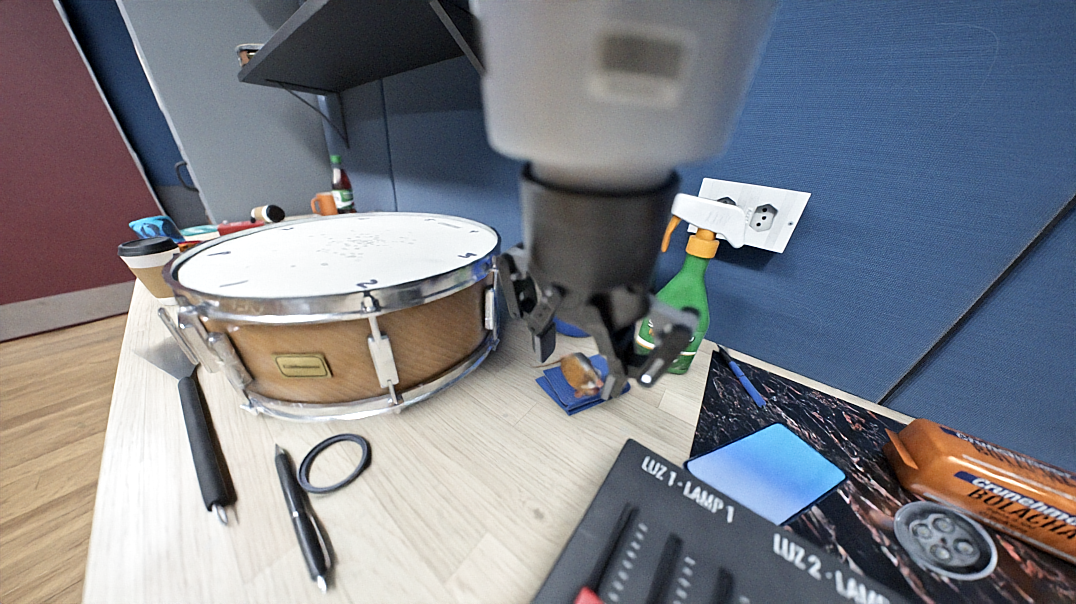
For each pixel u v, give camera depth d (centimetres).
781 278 35.4
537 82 6.9
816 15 25.0
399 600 14.7
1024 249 22.2
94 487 82.6
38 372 121.5
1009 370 24.8
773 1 6.1
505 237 64.3
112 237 158.4
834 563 13.8
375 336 21.7
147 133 159.7
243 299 17.8
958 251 24.7
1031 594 15.4
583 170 9.6
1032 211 21.0
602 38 5.8
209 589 13.8
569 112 7.0
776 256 34.9
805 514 20.3
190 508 17.1
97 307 161.8
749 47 6.4
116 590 13.0
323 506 18.6
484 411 28.3
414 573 15.9
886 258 28.3
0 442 89.7
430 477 21.6
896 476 23.4
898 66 23.0
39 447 90.7
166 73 67.8
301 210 108.0
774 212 31.7
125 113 149.7
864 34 23.5
